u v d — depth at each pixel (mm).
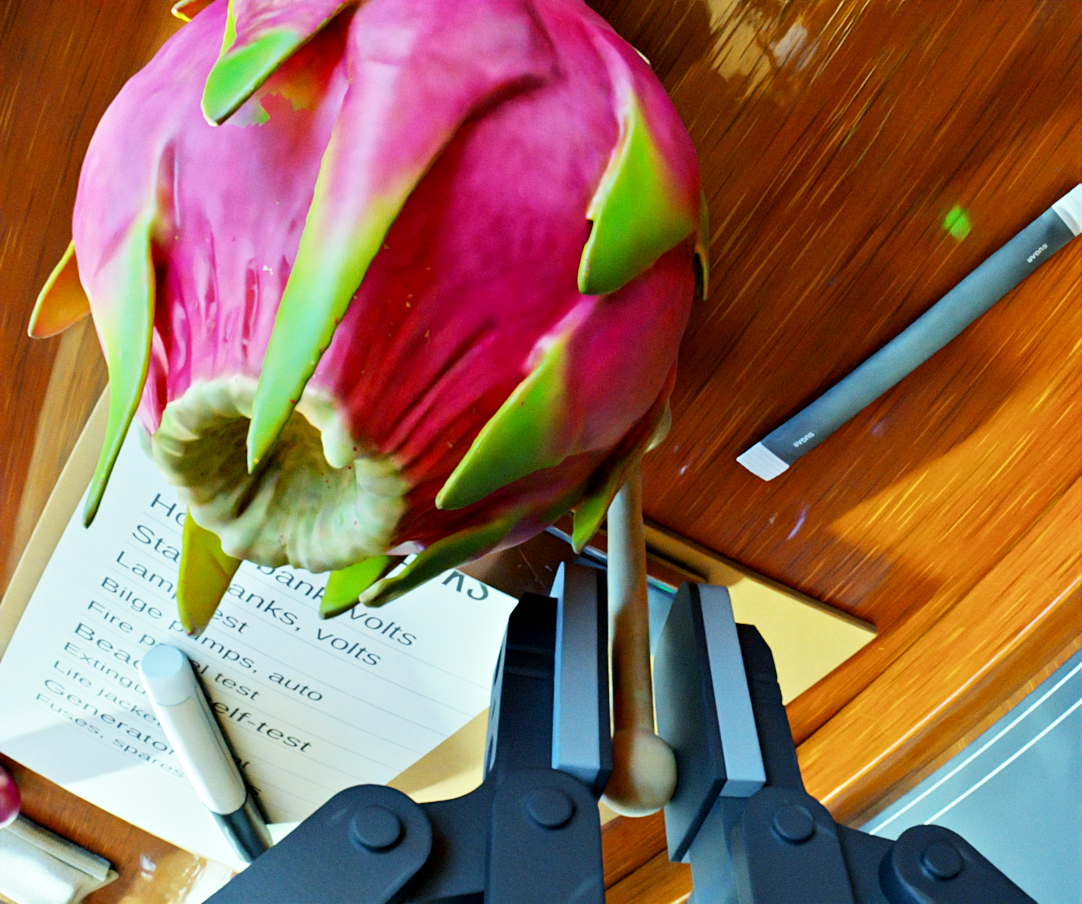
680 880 243
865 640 231
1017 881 166
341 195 68
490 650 214
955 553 229
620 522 140
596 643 100
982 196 197
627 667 111
